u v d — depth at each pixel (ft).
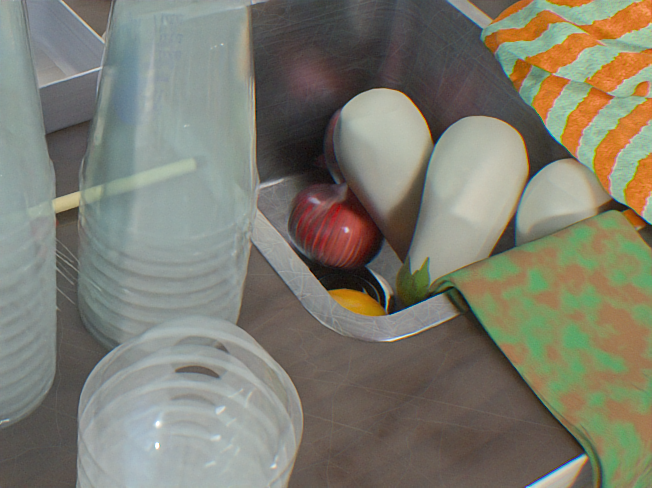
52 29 2.539
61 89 2.247
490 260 1.950
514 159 2.344
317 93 2.997
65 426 1.753
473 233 2.317
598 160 2.156
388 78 3.031
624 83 2.186
